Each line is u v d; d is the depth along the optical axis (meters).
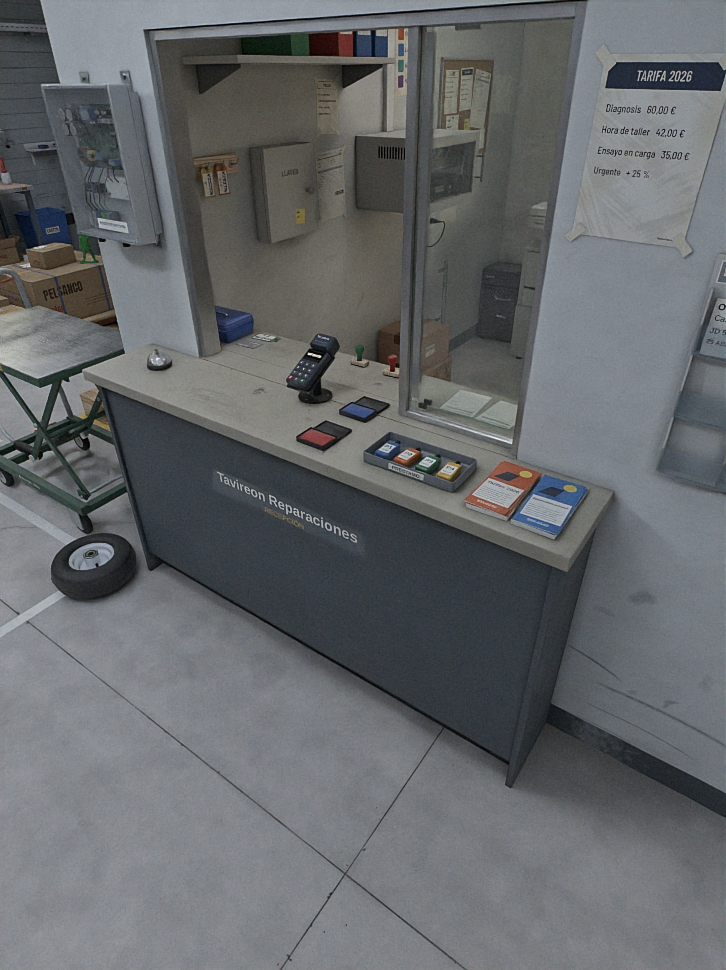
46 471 3.255
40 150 6.361
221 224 2.480
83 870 1.618
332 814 1.733
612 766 1.843
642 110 1.074
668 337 1.221
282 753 1.890
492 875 1.597
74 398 3.990
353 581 1.791
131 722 1.986
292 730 1.956
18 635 2.301
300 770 1.843
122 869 1.619
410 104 1.343
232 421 1.753
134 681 2.121
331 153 2.865
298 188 2.656
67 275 4.649
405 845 1.661
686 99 1.031
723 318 1.136
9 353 2.522
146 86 1.718
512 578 1.419
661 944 1.467
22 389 4.113
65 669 2.167
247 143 2.457
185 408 1.824
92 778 1.829
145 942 1.482
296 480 1.728
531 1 1.096
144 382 1.982
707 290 1.137
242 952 1.463
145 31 1.640
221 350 2.205
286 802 1.763
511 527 1.332
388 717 1.992
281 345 2.239
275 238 2.640
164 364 2.055
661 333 1.225
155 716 2.004
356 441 1.650
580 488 1.428
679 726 1.658
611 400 1.350
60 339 2.650
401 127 3.234
